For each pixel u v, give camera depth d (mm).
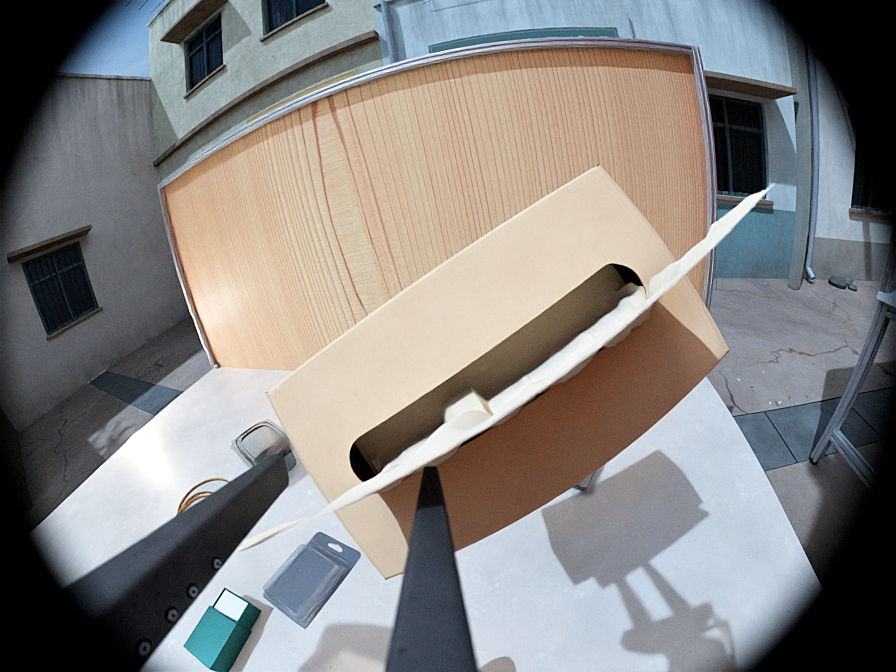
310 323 948
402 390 156
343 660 260
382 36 2750
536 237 155
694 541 320
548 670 224
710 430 502
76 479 1280
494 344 152
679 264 104
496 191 676
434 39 2676
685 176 543
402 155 684
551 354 171
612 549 364
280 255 872
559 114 567
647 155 552
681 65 428
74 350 2896
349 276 849
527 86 555
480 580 371
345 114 662
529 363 187
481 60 548
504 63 541
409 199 727
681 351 137
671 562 307
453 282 159
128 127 3361
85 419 2100
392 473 84
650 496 426
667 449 503
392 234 773
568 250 152
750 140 2216
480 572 383
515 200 675
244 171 780
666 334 139
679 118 489
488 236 159
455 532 143
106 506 458
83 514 413
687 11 1717
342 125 676
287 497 552
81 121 2430
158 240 4556
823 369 1200
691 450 479
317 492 564
